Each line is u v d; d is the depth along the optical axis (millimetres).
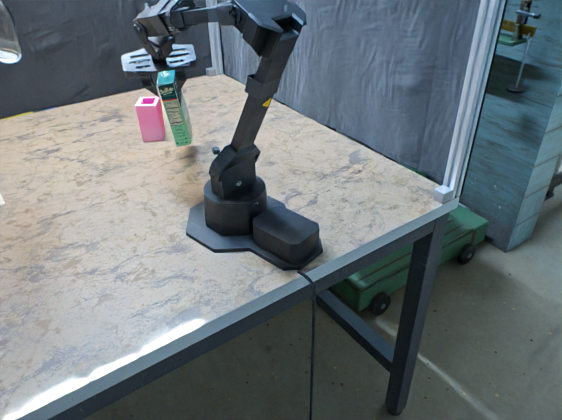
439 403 1504
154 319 735
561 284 1955
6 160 1199
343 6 1142
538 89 1761
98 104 1521
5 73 1387
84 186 1083
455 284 1964
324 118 1348
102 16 1469
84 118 1424
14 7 1323
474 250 2051
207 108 1478
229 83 1676
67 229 941
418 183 1072
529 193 1976
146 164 1169
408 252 1888
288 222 857
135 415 1485
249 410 1494
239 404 1512
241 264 843
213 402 1519
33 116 1444
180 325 724
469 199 2203
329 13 1185
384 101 1132
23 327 726
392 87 1095
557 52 1661
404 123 1097
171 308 755
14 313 751
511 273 2016
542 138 1810
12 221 968
